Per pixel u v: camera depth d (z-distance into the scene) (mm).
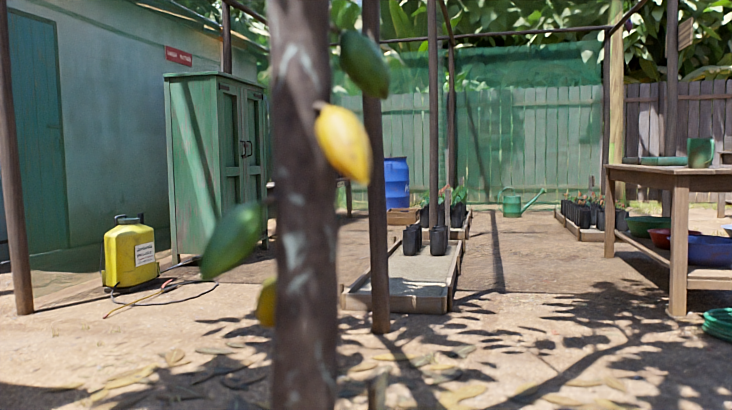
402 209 7060
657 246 3518
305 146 1082
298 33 1084
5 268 4339
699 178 2699
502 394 1873
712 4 10820
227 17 5315
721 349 2275
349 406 1817
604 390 1903
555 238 5352
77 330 2697
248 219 1041
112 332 2655
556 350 2299
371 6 2436
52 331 2595
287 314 1085
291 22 1083
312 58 1087
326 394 1097
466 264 4154
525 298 3139
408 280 3426
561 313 2831
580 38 12308
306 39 1085
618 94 7824
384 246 2526
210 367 2163
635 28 11379
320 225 1091
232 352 2328
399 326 2665
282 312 1095
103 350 2403
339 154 975
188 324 2762
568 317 2760
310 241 1082
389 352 2313
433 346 2376
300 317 1078
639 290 3264
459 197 5798
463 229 5445
